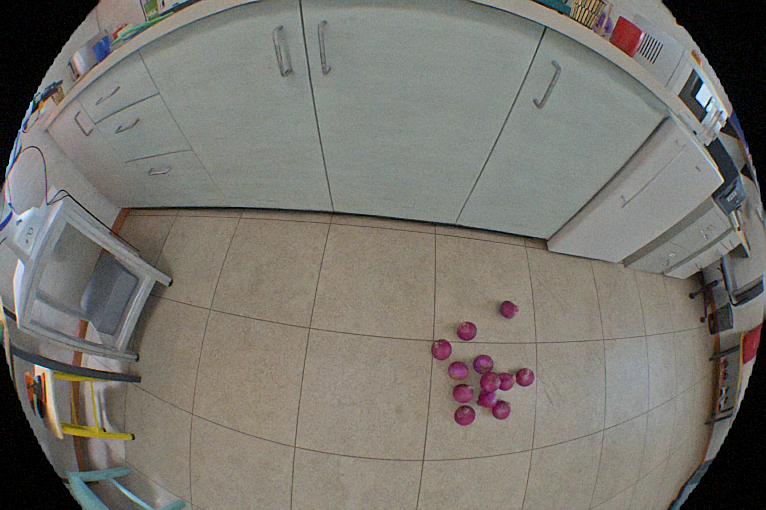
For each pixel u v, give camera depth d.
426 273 0.977
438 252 1.017
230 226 1.034
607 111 0.376
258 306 0.893
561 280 0.988
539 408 0.759
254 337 0.843
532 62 0.347
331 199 0.893
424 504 0.613
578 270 1.014
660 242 0.766
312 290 0.930
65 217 0.330
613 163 0.508
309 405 0.759
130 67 0.300
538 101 0.427
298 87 0.474
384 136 0.607
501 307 0.884
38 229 0.259
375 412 0.761
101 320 0.569
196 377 0.756
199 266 0.946
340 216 1.069
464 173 0.697
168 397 0.702
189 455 0.614
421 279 0.966
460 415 0.712
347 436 0.721
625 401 0.733
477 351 0.857
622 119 0.373
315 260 0.981
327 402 0.768
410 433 0.733
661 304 0.948
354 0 0.285
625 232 0.749
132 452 0.547
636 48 0.215
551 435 0.707
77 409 0.524
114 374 0.560
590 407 0.742
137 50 0.265
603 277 1.006
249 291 0.915
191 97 0.455
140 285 0.739
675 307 0.939
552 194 0.702
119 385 0.673
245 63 0.397
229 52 0.362
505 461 0.677
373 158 0.686
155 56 0.307
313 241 1.015
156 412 0.663
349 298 0.924
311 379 0.797
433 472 0.670
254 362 0.806
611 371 0.803
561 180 0.635
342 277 0.957
